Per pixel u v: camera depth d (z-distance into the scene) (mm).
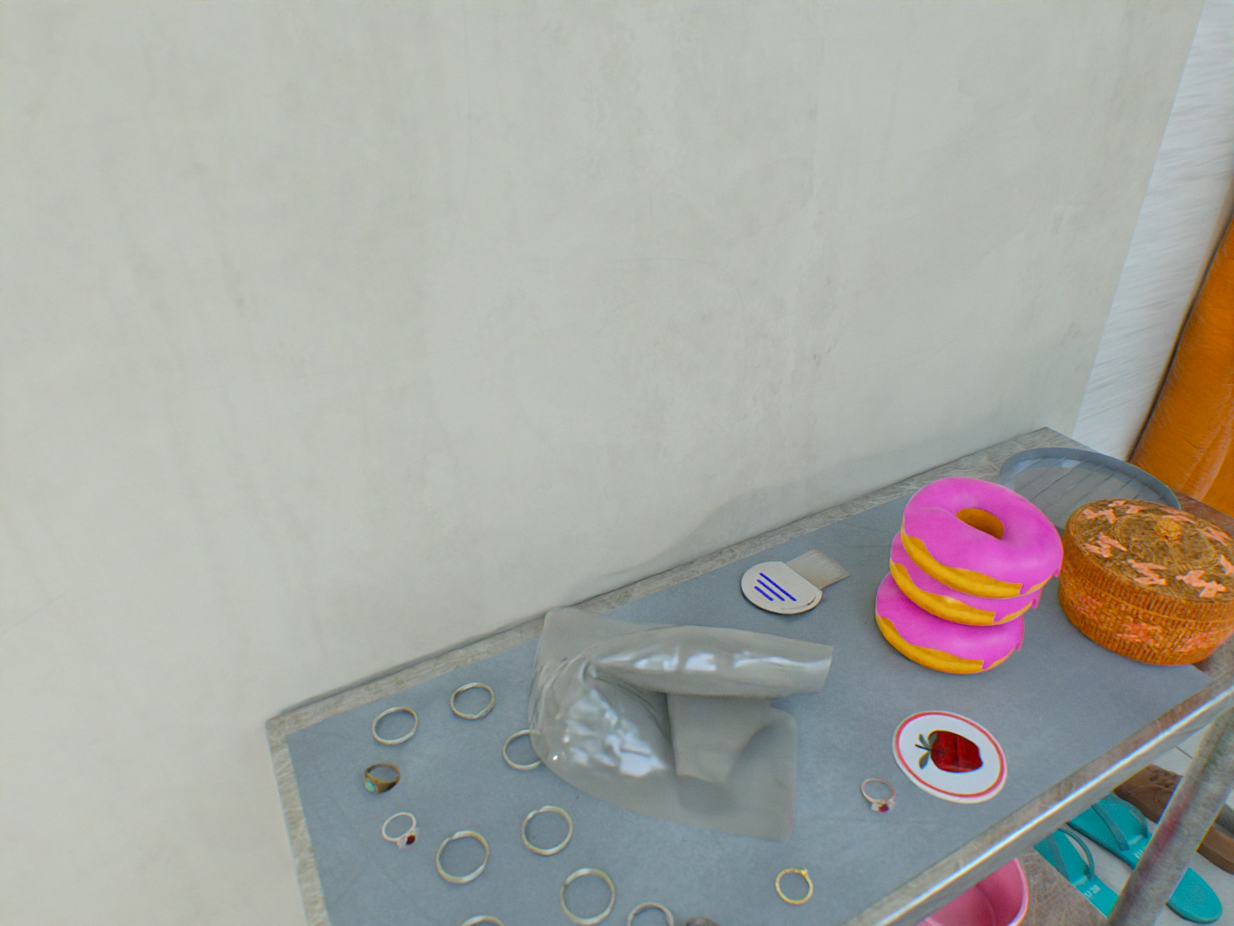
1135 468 766
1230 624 546
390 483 523
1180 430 943
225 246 414
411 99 425
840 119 565
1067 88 662
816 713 543
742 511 703
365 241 447
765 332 622
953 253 685
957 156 636
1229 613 534
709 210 547
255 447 469
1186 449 949
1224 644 589
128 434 432
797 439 695
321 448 489
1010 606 535
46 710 479
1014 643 558
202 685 522
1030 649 588
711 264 568
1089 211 750
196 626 502
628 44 468
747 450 671
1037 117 660
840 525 722
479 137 451
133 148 376
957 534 519
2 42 338
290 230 425
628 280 541
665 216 533
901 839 464
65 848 527
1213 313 888
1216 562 559
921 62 577
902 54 566
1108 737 521
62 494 429
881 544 697
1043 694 552
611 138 490
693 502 668
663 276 553
